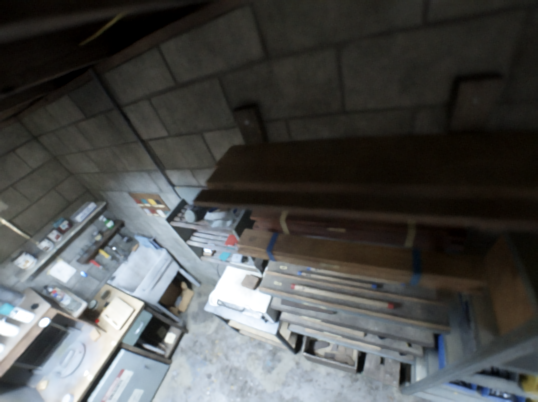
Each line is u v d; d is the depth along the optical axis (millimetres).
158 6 405
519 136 463
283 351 2035
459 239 664
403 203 449
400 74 543
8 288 1511
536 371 528
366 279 981
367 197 492
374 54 533
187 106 875
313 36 553
